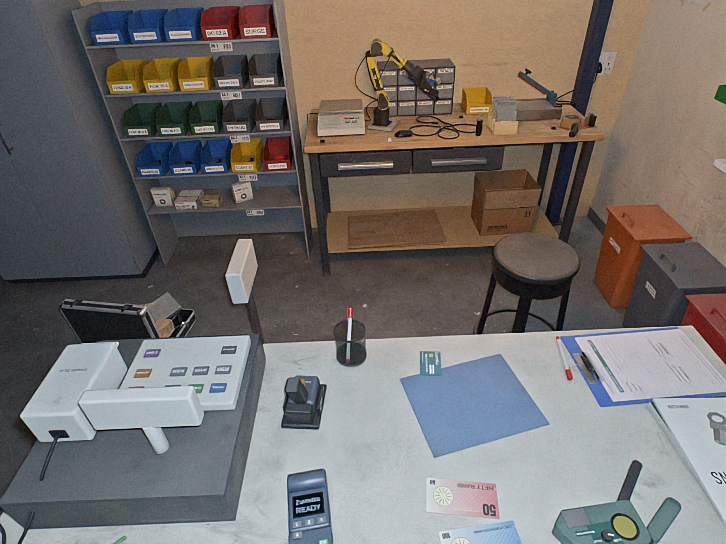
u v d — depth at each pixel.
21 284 3.076
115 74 2.554
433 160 2.537
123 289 2.993
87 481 0.866
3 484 1.956
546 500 0.914
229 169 2.825
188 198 2.961
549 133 2.484
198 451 0.907
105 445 0.925
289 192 3.084
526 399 1.101
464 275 2.981
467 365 1.191
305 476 0.920
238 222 3.327
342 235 3.085
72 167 2.575
